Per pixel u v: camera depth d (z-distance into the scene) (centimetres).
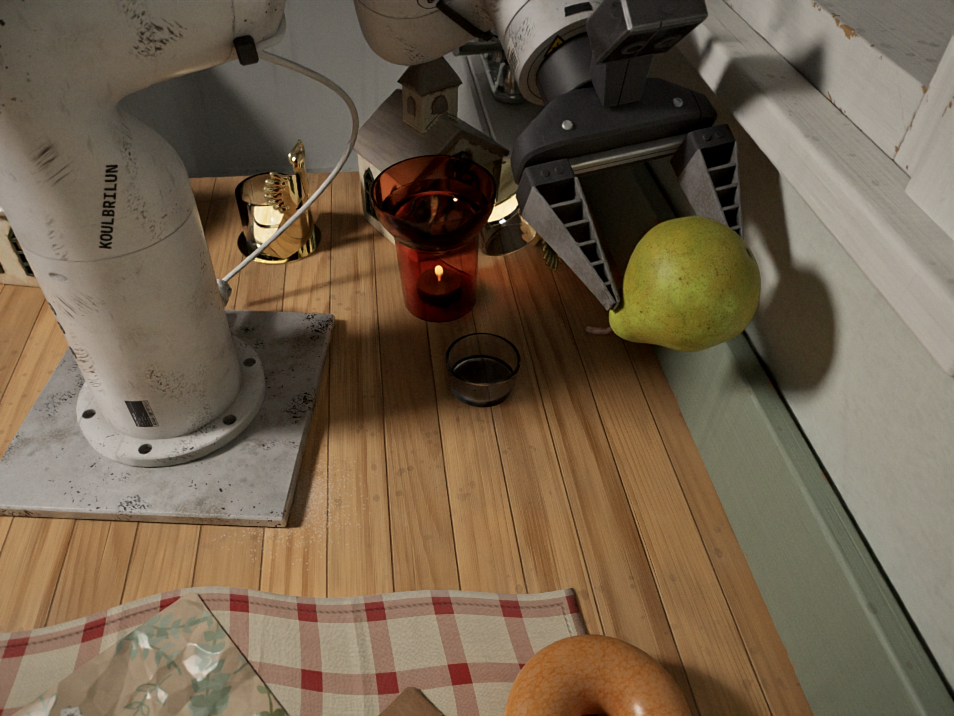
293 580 43.2
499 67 100.6
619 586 43.7
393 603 42.3
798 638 39.5
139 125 38.2
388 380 55.2
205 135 135.0
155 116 114.8
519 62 41.8
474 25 46.6
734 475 45.8
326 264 65.0
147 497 45.7
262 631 40.8
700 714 38.6
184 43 34.6
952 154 27.9
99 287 38.8
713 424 48.4
